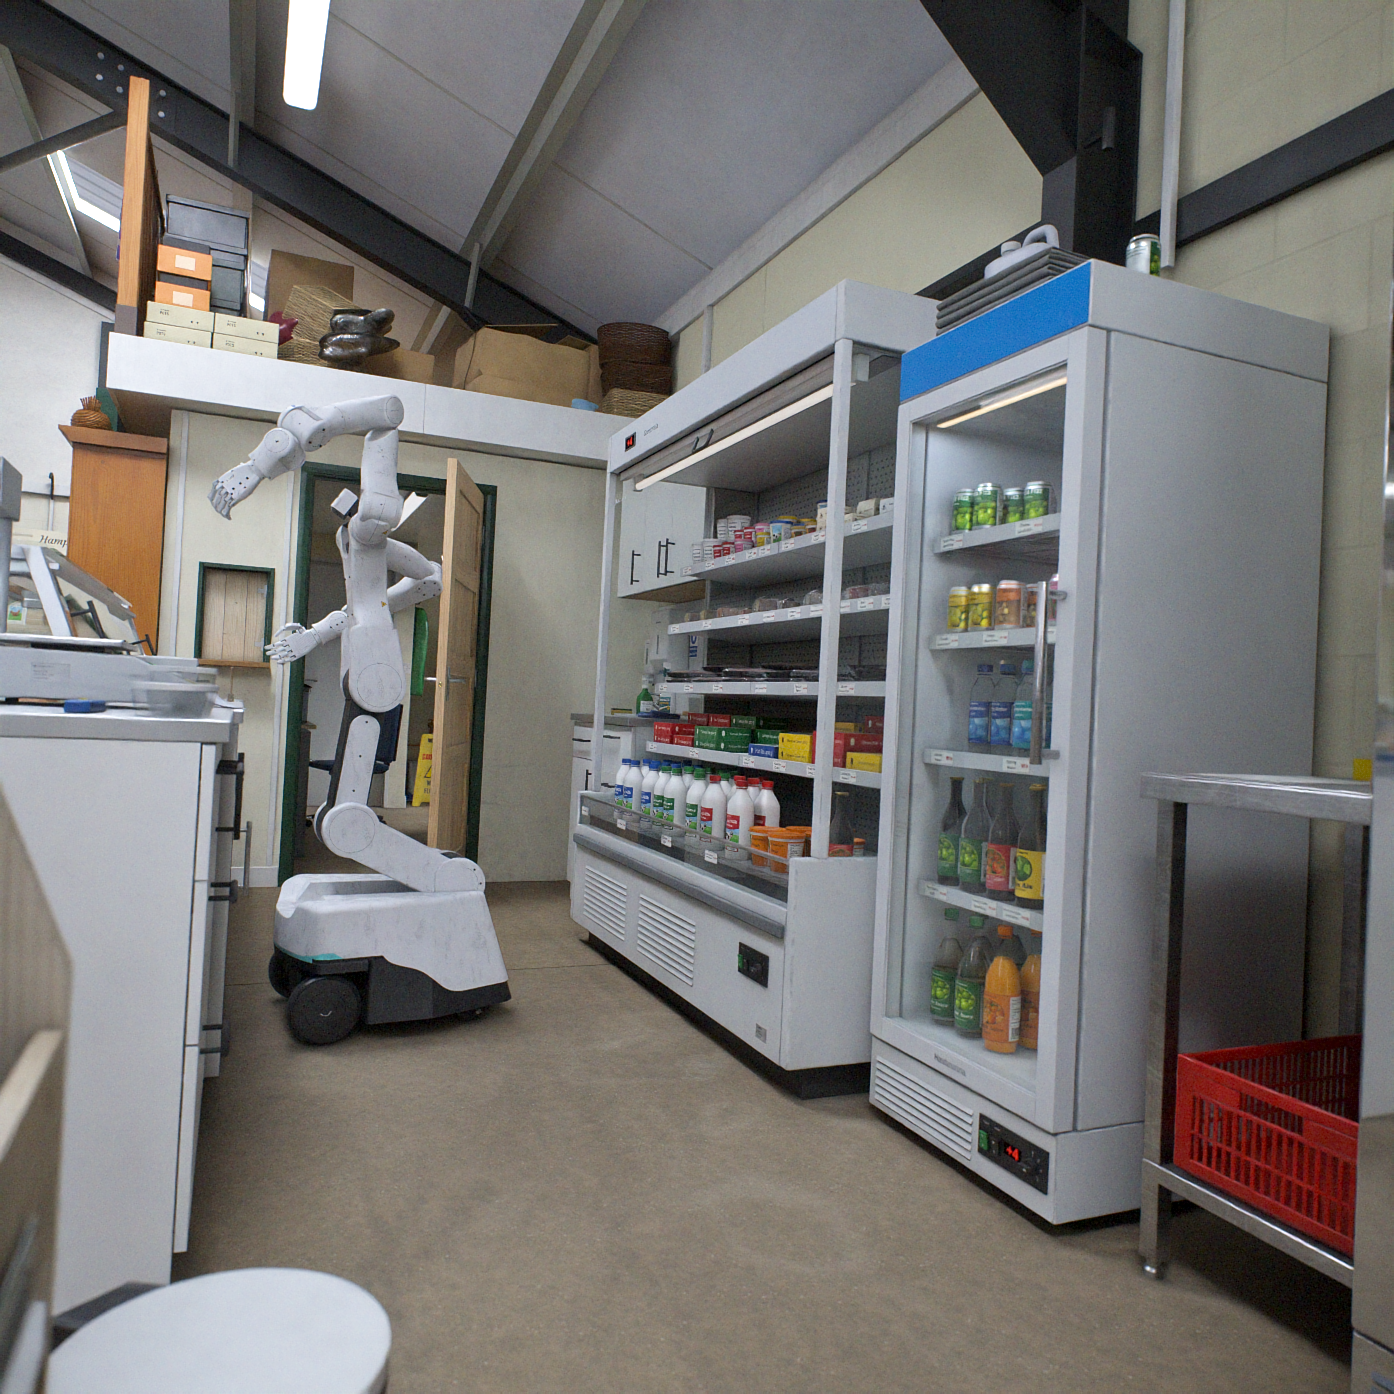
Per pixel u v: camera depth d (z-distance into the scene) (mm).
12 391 8798
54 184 7268
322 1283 925
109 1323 856
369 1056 2761
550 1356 1536
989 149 3272
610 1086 2631
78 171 7447
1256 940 2148
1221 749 2106
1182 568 2062
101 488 4683
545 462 5571
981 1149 2123
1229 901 2117
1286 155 2336
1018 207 3131
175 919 1590
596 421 5431
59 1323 884
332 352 5097
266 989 3325
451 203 5665
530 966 3773
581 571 5652
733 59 3882
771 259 4640
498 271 6193
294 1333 847
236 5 4743
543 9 4023
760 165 4383
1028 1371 1557
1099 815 1980
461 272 5961
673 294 5653
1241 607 2127
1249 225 2450
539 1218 1943
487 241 5670
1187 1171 1789
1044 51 2718
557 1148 2251
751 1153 2274
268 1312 874
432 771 4586
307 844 6455
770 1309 1685
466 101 4759
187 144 5365
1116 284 1991
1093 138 2637
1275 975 2170
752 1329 1628
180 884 1593
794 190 4449
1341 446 2214
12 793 1506
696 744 3876
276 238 6988
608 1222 1941
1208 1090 1756
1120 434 1996
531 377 5717
